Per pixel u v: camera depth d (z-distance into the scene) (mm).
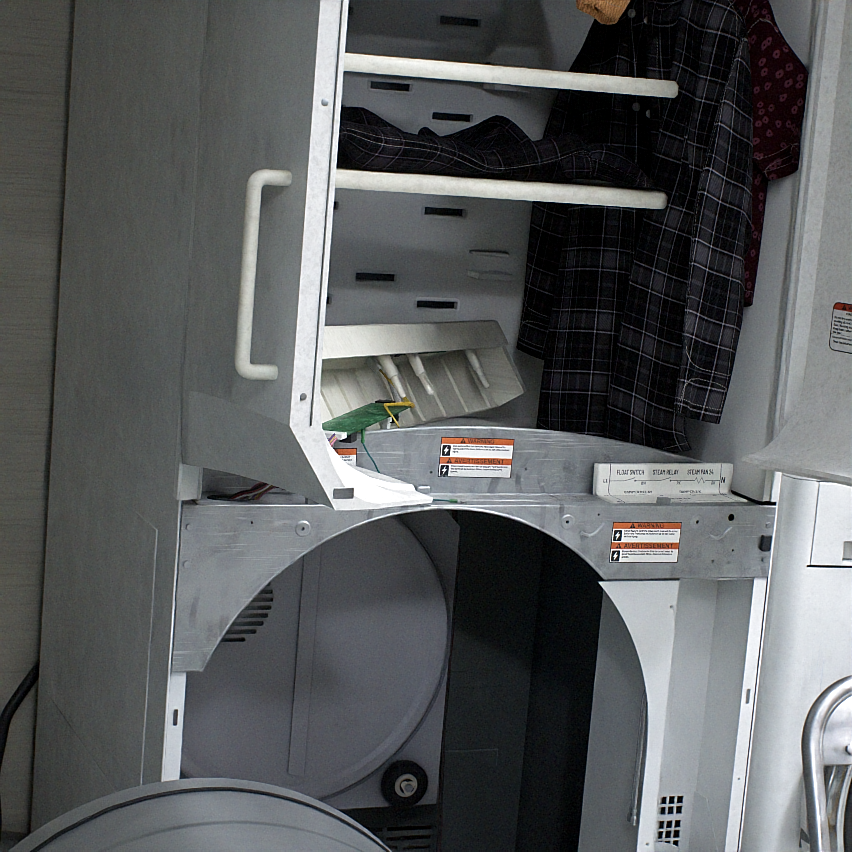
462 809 3670
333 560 3321
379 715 3397
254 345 2266
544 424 3185
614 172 2844
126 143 2902
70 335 3201
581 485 2916
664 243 2910
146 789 2387
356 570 3338
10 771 3529
